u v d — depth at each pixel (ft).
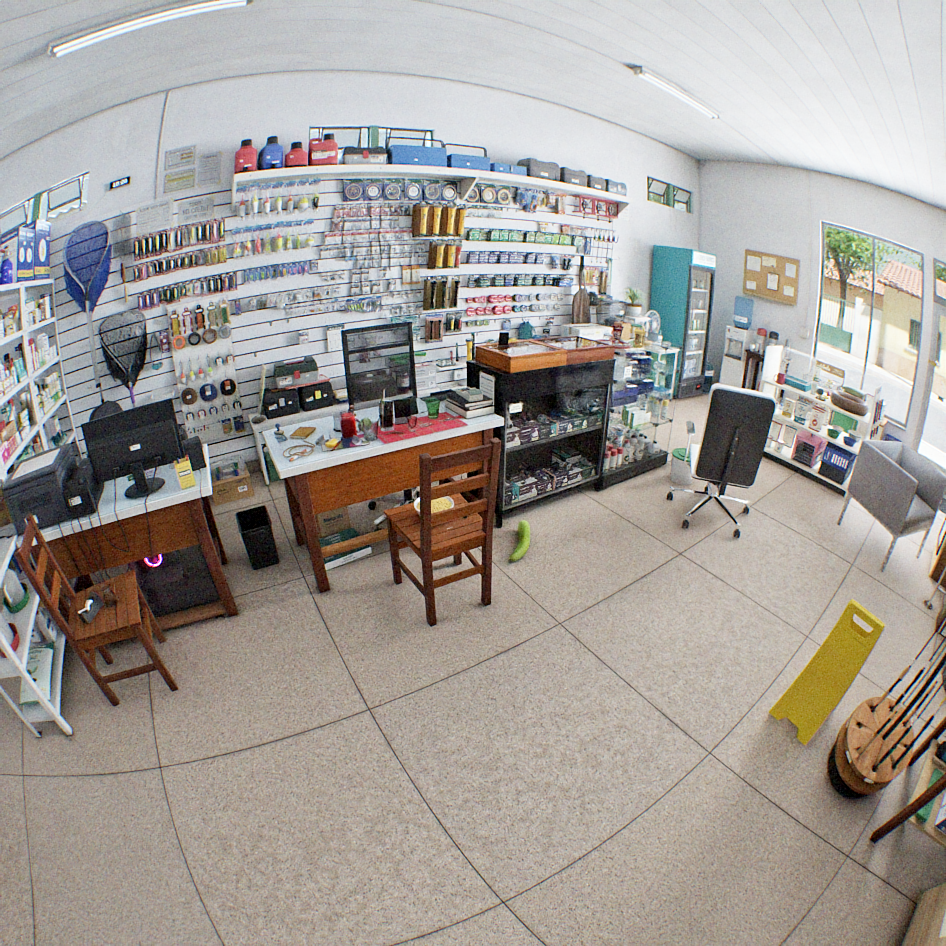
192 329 9.395
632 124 12.951
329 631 6.924
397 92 9.466
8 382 4.680
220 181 8.395
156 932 1.555
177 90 6.312
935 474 6.659
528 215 13.159
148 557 5.887
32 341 5.838
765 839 3.107
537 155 12.428
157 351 9.256
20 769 2.625
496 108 11.031
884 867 1.488
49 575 4.826
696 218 17.335
